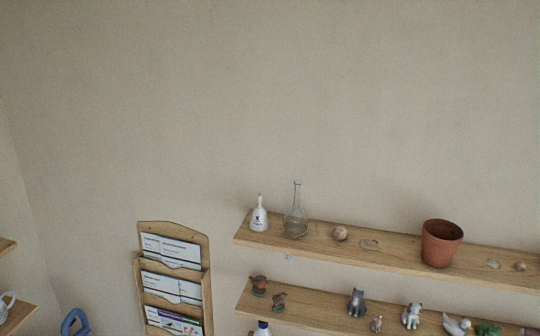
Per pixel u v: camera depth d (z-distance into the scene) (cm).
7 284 135.8
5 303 120.2
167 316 135.8
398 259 93.2
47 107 120.9
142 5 98.4
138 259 132.0
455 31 81.1
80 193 131.9
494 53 80.5
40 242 150.0
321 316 109.3
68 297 159.9
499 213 94.3
